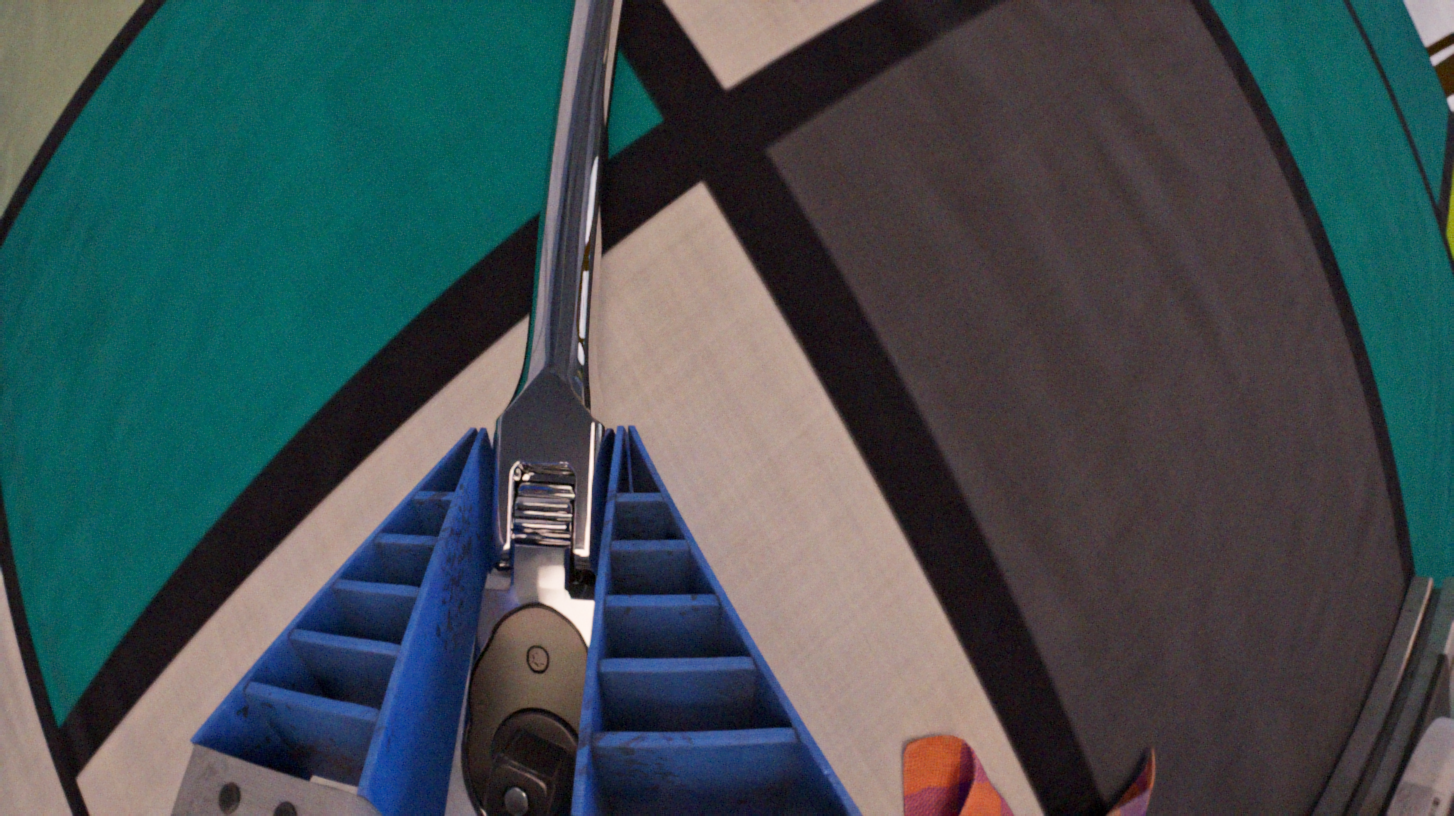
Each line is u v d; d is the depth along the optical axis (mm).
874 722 143
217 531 137
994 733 144
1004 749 143
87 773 119
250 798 60
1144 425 156
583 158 134
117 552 132
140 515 135
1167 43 176
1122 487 154
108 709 125
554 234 130
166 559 134
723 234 155
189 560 135
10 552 125
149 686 128
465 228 151
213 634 133
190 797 57
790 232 156
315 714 74
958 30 168
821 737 142
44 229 142
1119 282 161
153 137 149
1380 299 175
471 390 147
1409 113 203
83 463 134
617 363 149
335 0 158
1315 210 175
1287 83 184
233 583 136
